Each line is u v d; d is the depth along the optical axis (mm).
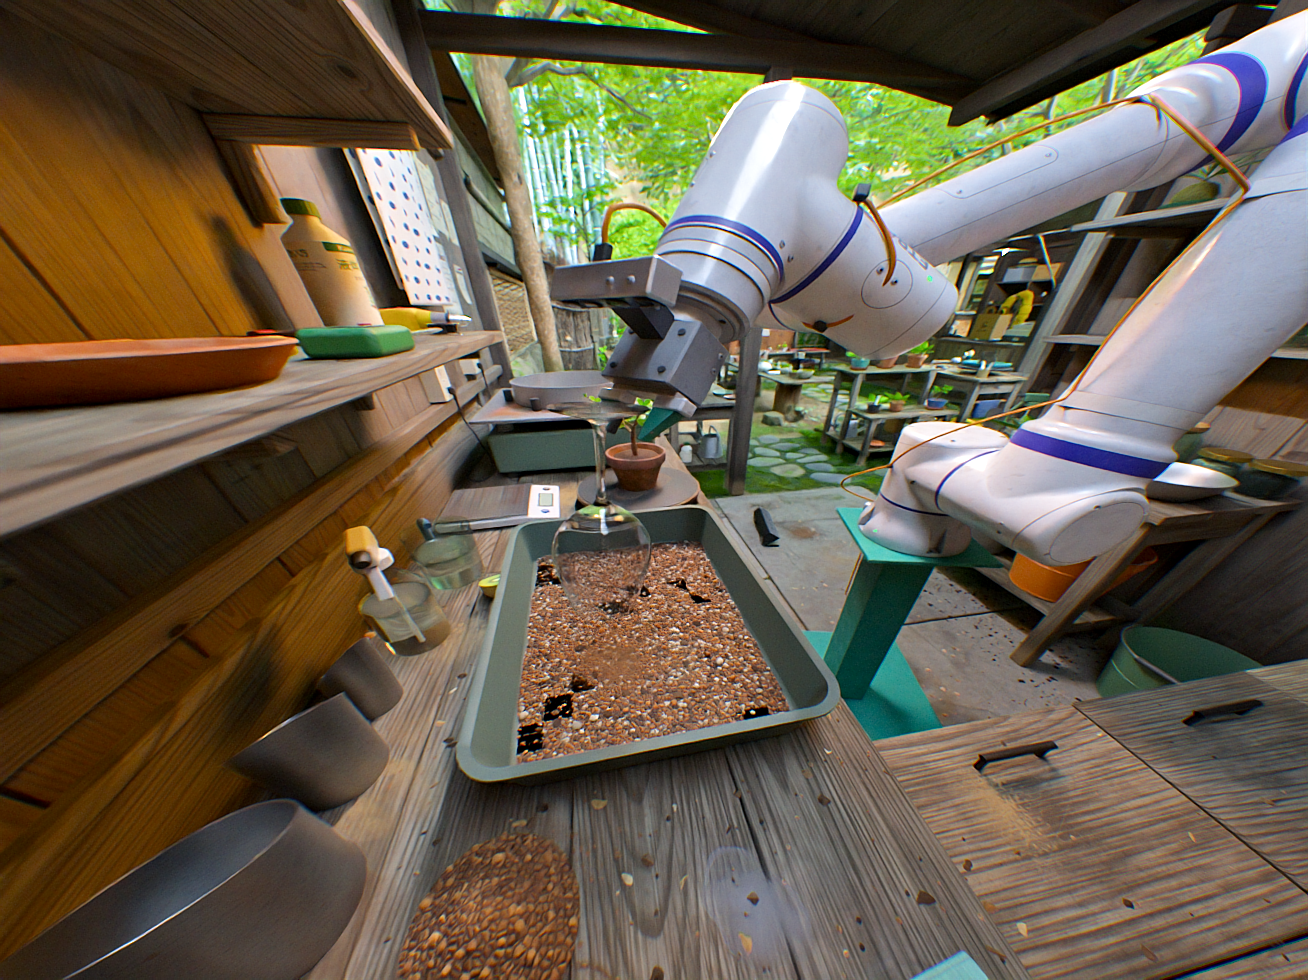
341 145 514
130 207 385
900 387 3181
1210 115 407
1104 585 1049
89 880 252
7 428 132
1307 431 951
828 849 312
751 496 2467
